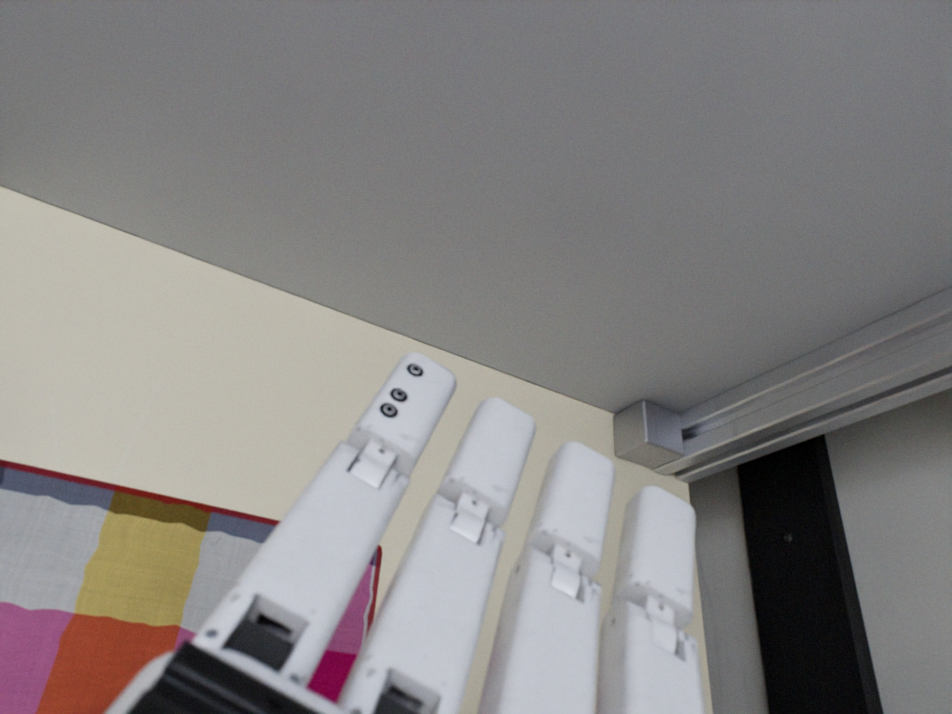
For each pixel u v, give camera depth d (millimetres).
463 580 112
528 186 362
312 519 108
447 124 331
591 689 107
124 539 345
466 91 315
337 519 110
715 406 532
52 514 334
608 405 560
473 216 384
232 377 411
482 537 124
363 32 293
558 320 463
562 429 534
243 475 390
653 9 277
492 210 379
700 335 468
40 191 388
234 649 87
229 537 371
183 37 301
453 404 489
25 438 342
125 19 296
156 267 415
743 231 381
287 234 406
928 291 415
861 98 306
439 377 150
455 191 368
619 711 110
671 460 550
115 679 320
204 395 397
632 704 109
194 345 407
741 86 304
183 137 348
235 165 362
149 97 329
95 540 338
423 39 294
